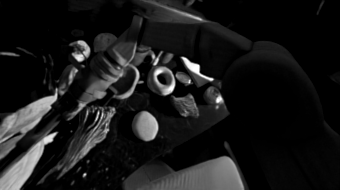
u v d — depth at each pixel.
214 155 0.692
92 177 0.150
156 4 0.482
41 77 0.149
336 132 0.067
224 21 2.789
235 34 0.129
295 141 0.060
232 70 0.091
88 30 0.385
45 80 0.154
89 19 0.392
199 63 0.123
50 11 0.315
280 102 0.065
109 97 0.167
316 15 1.417
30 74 0.138
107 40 0.353
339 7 1.231
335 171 0.057
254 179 0.692
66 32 0.323
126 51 0.194
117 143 0.188
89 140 0.160
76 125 0.177
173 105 0.325
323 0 1.381
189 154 0.638
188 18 0.599
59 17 0.344
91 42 0.356
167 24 0.160
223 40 0.109
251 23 1.682
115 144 0.185
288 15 1.743
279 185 0.069
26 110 0.136
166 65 0.464
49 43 0.263
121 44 0.193
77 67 0.169
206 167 0.189
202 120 0.331
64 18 0.355
